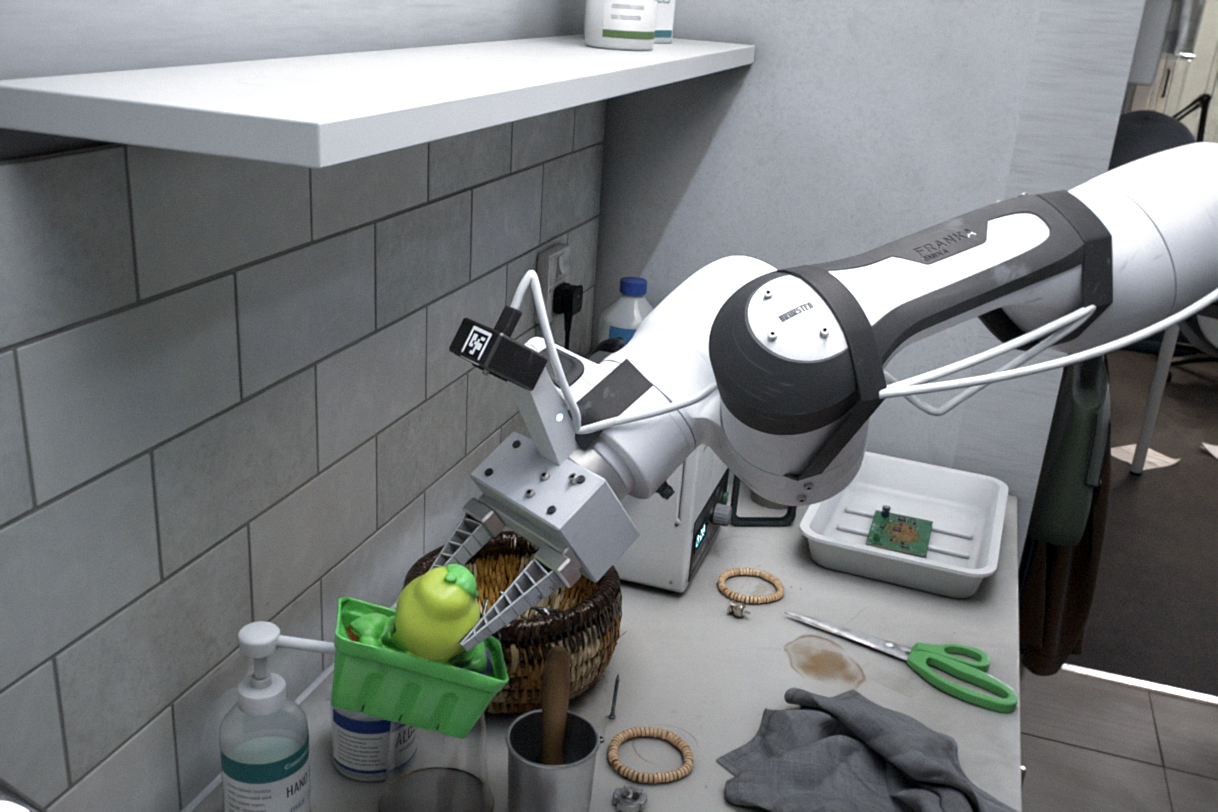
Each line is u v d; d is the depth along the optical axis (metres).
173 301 0.749
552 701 0.832
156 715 0.812
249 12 0.784
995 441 1.508
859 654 1.133
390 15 0.964
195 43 0.737
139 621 0.773
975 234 0.698
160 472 0.766
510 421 1.386
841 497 1.463
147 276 0.720
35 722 0.694
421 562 1.052
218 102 0.570
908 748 0.930
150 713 0.803
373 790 0.902
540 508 0.714
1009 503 1.497
